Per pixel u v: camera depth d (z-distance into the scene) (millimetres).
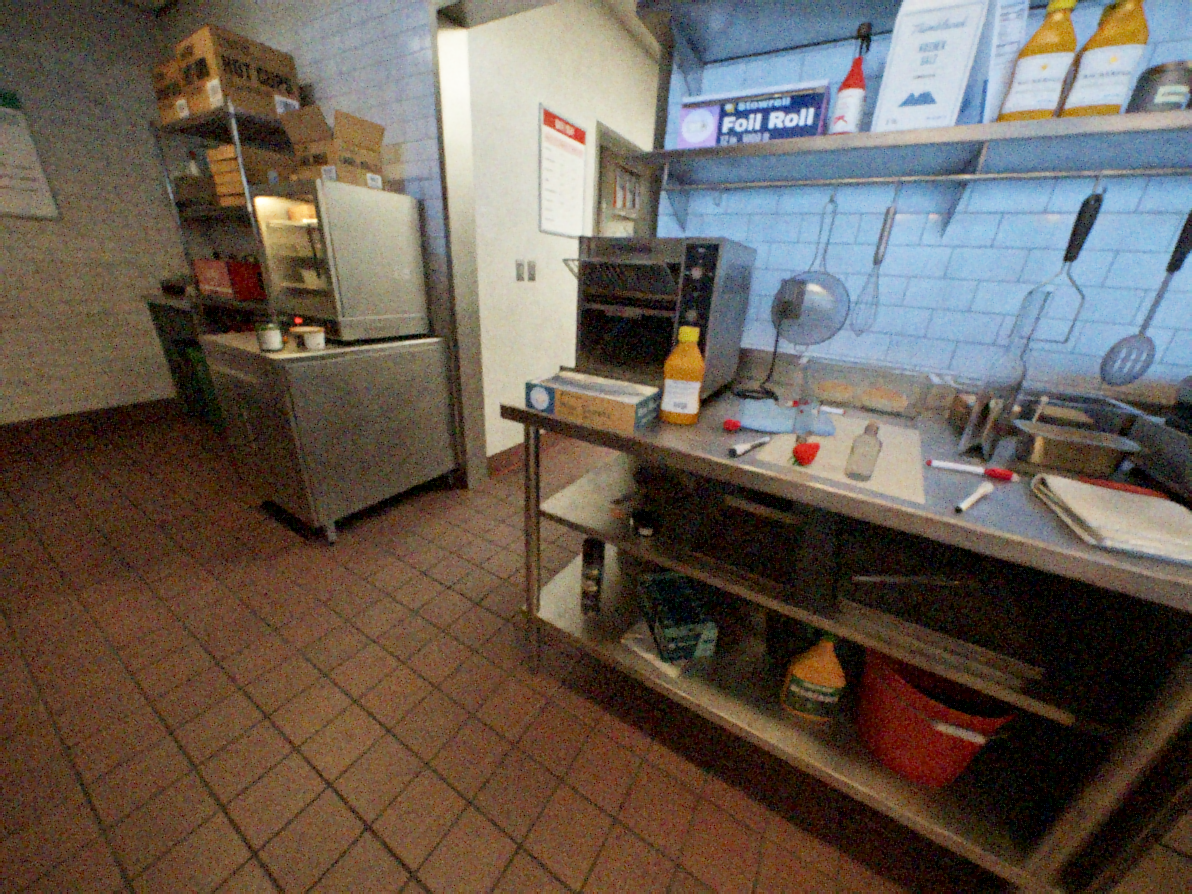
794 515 1160
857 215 1164
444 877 875
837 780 859
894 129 873
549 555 1903
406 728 1155
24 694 1169
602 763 1102
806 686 939
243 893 831
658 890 876
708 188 1061
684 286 941
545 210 2422
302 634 1422
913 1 807
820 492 661
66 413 2725
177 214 2294
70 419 2745
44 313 2555
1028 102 767
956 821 792
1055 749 825
